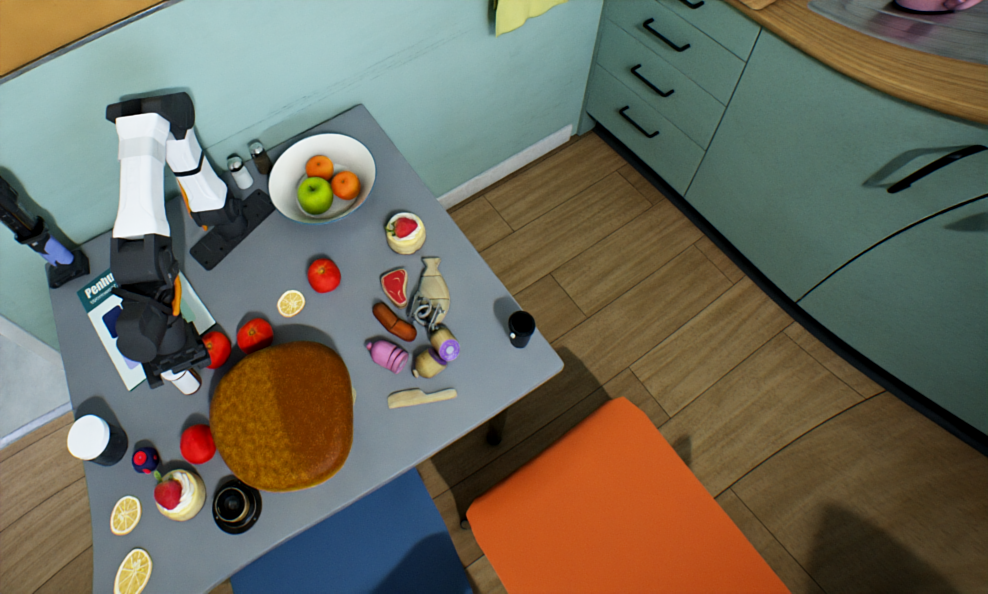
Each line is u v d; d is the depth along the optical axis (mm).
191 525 857
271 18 1147
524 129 1940
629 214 1902
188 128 923
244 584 1014
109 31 978
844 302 1347
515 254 1872
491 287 1050
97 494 905
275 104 1304
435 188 1907
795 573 1293
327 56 1286
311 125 1408
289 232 1190
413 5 1314
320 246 1158
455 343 969
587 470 1062
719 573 957
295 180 1258
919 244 1148
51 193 1157
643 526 996
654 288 1726
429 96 1565
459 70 1555
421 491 1079
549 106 1922
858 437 1418
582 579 962
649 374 1565
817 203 1278
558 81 1845
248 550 825
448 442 894
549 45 1688
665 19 1482
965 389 1275
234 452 842
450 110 1657
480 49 1540
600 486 1041
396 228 1086
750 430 1432
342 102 1409
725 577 954
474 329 1005
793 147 1272
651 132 1749
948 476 1392
